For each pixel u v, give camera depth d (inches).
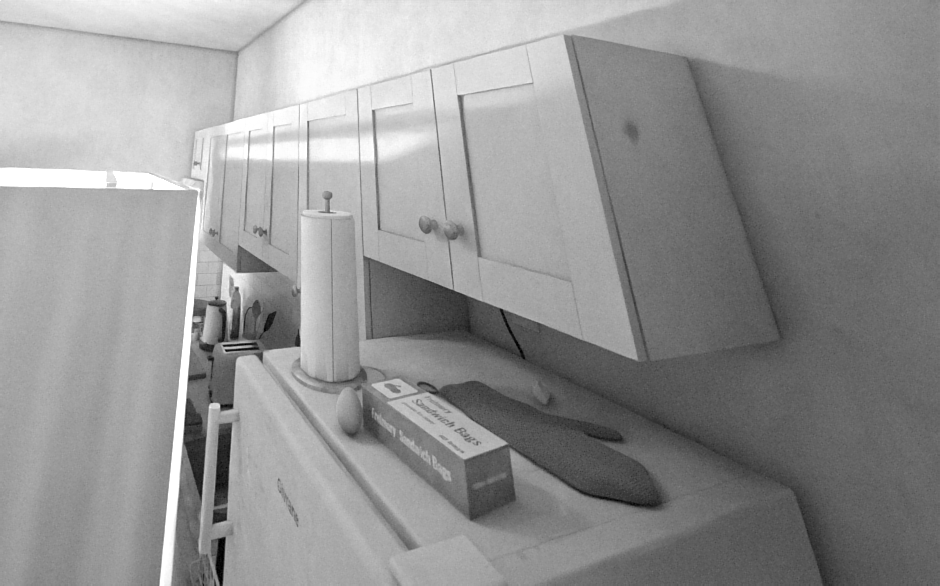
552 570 17.10
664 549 18.68
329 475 22.01
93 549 36.66
